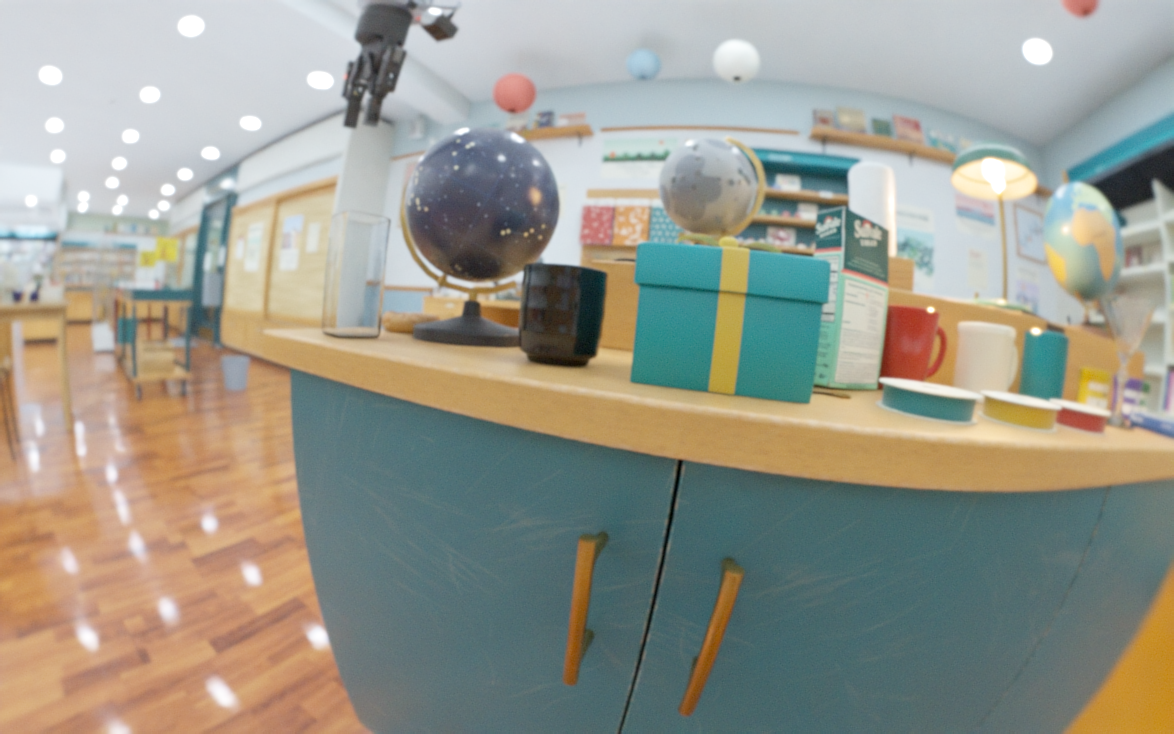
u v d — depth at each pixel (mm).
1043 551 137
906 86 1924
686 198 577
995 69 1180
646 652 257
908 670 180
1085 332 289
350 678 416
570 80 2916
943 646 170
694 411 218
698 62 2440
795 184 2456
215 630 555
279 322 3703
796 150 2303
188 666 390
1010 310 387
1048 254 414
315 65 2416
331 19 1748
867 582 201
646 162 2829
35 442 554
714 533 238
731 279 253
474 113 3350
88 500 622
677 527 247
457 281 3458
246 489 1279
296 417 388
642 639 258
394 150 3717
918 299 429
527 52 2532
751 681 228
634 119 2845
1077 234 303
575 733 284
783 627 221
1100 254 254
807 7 1577
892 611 192
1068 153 1138
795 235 2484
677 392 257
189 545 804
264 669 527
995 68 1171
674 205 602
